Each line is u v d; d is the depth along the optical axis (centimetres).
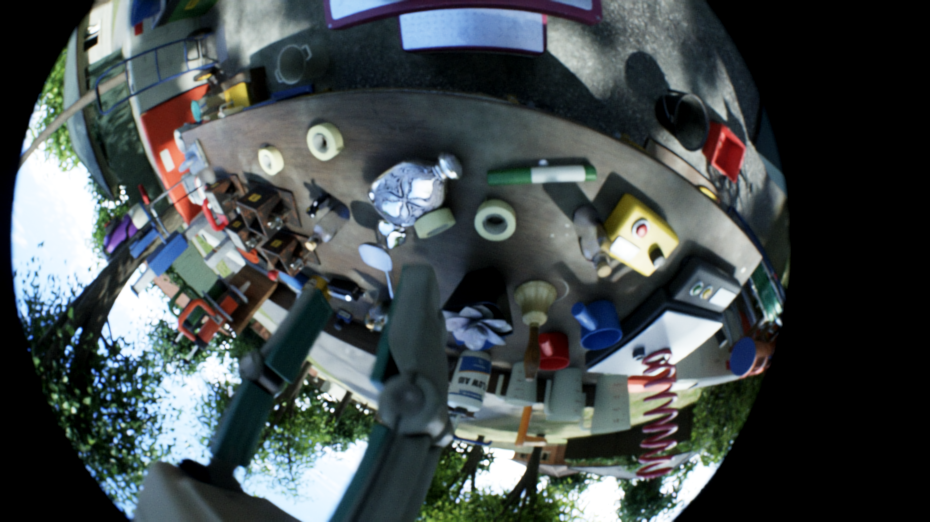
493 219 29.3
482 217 27.7
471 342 33.1
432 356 5.4
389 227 36.0
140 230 51.1
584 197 21.3
